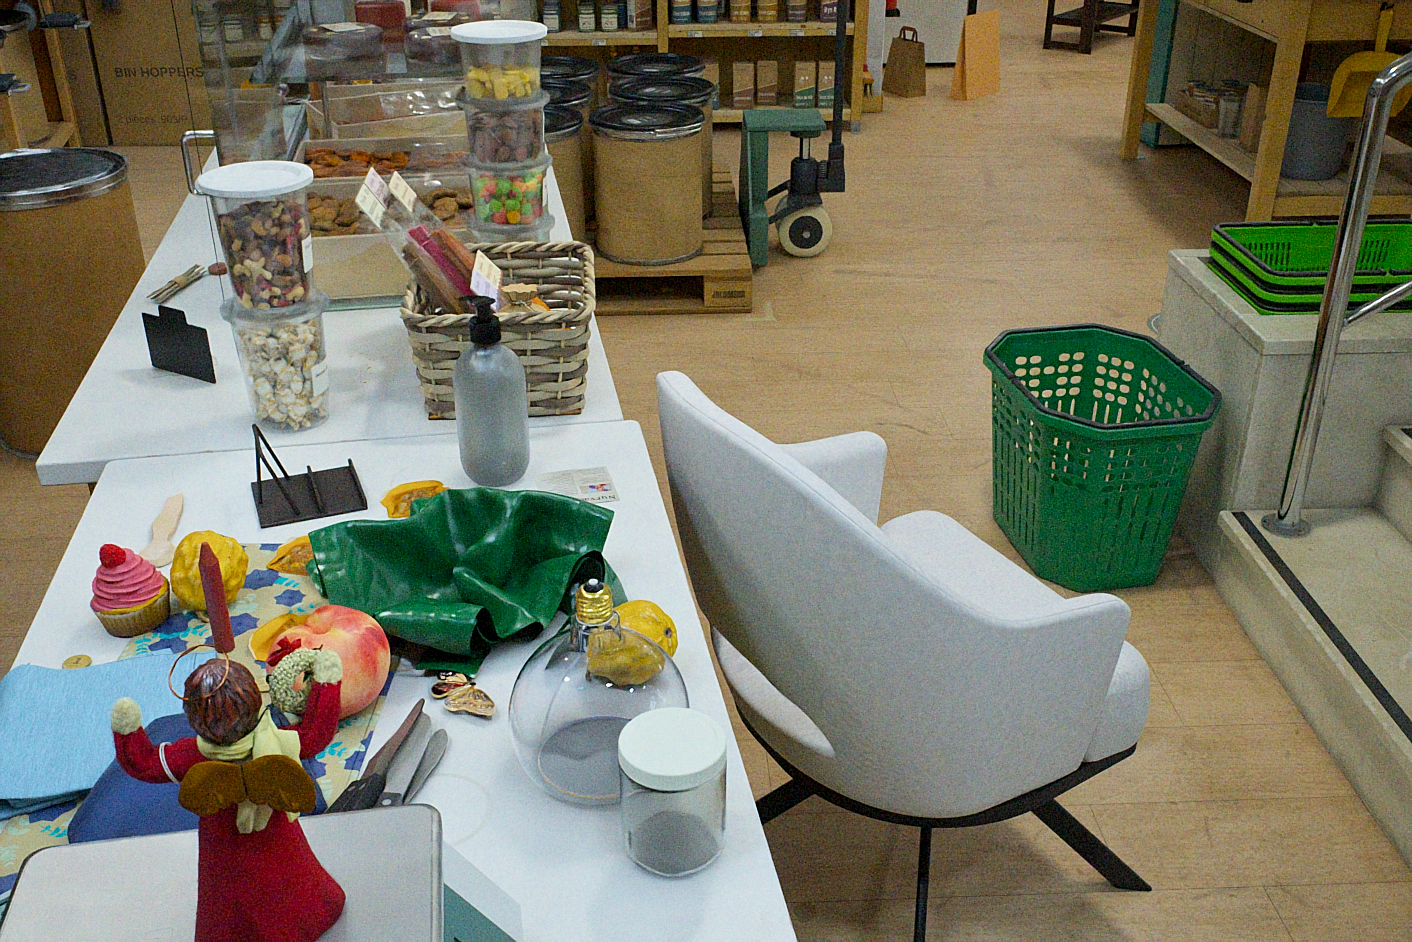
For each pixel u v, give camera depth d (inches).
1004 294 169.57
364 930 28.08
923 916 73.05
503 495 48.38
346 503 54.77
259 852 26.60
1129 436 100.78
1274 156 173.47
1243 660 100.99
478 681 44.45
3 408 129.78
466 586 47.22
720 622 66.71
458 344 59.72
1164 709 95.86
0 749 39.73
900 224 195.01
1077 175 217.22
